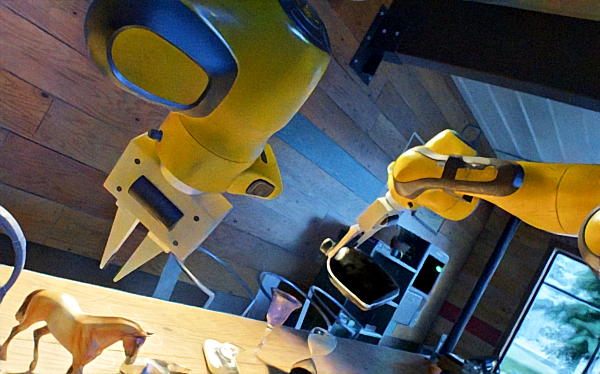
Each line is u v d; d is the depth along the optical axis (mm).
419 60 3348
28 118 2140
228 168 437
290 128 3325
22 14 1975
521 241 6348
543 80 2803
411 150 920
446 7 3324
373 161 4188
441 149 985
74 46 2169
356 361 1885
